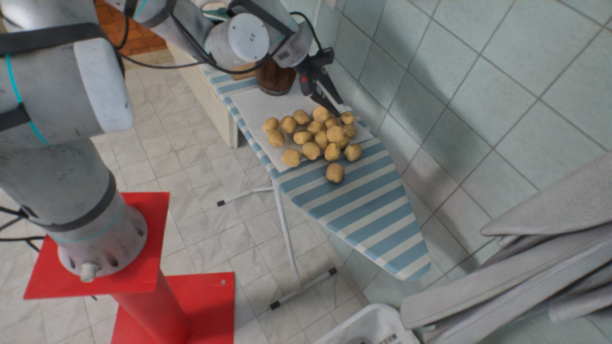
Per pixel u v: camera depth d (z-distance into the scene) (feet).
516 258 2.202
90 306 4.525
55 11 1.275
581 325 2.399
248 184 6.146
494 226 2.322
